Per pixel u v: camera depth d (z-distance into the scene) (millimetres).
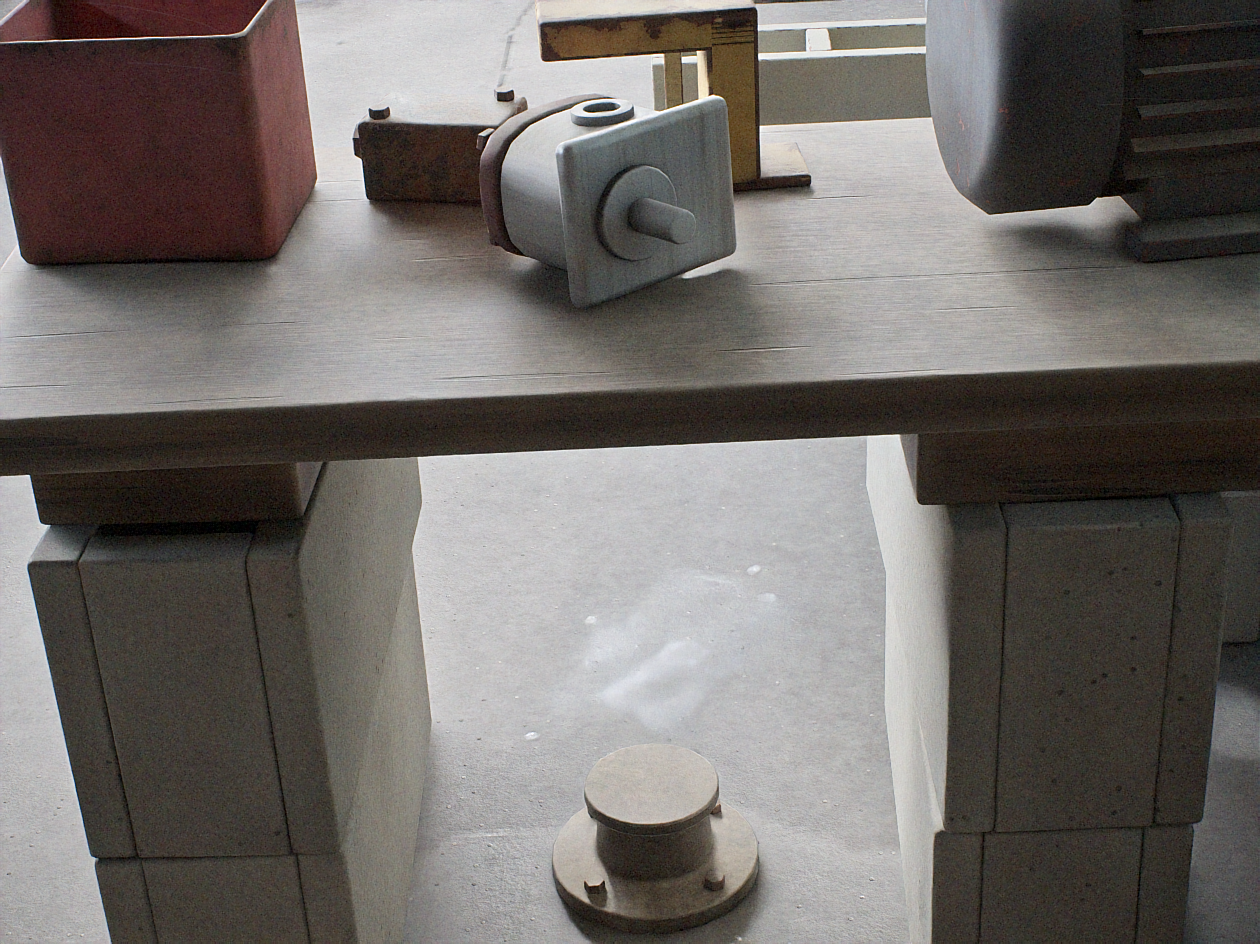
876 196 1202
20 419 1001
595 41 1170
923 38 2445
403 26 3210
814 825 1428
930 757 1155
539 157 1070
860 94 2362
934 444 1026
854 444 1918
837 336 1035
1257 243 1097
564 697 1580
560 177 1040
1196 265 1091
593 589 1716
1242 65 1057
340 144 2736
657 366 1015
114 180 1142
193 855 1127
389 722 1323
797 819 1435
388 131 1210
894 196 1201
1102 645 1054
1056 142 1061
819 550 1753
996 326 1036
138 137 1129
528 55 3043
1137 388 993
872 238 1146
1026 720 1076
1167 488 1038
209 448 1006
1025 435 1024
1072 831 1112
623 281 1077
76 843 1452
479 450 1008
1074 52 1042
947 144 1153
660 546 1772
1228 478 1036
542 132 1083
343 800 1135
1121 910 1135
